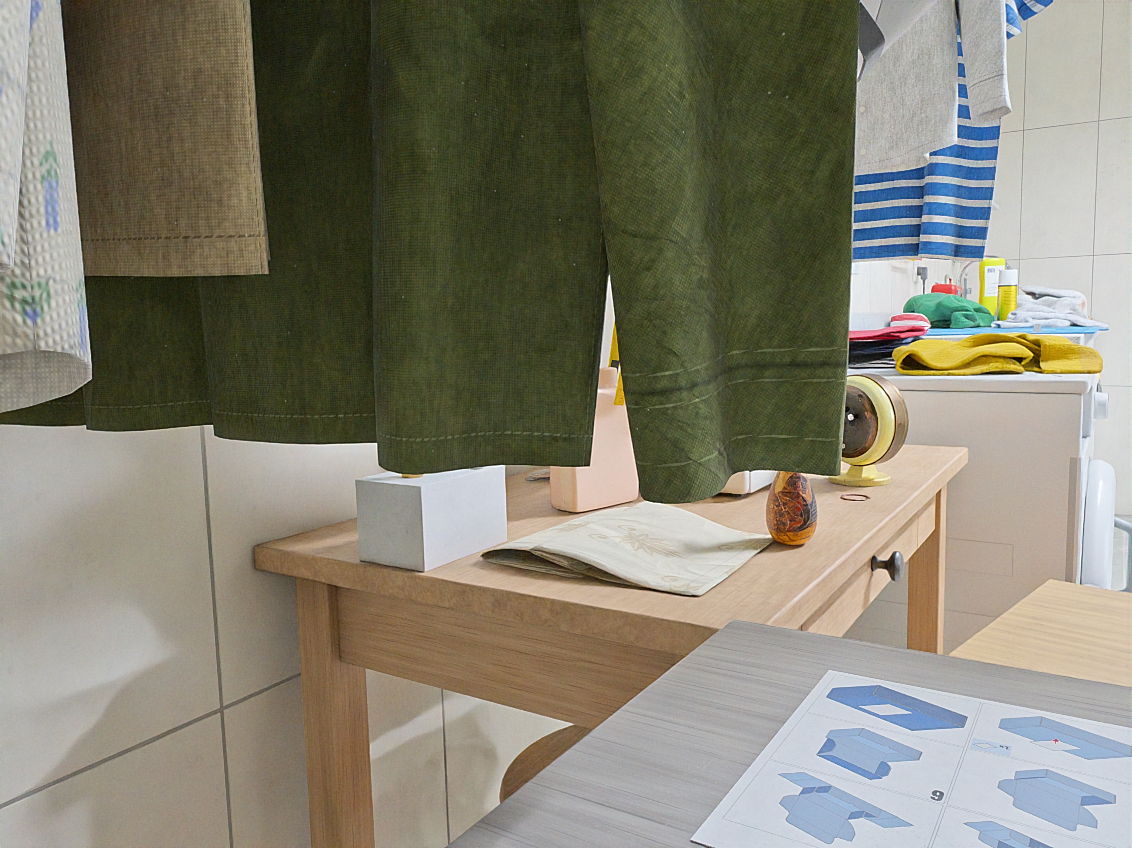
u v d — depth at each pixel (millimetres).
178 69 327
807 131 334
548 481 1108
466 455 378
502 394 388
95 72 350
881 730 356
